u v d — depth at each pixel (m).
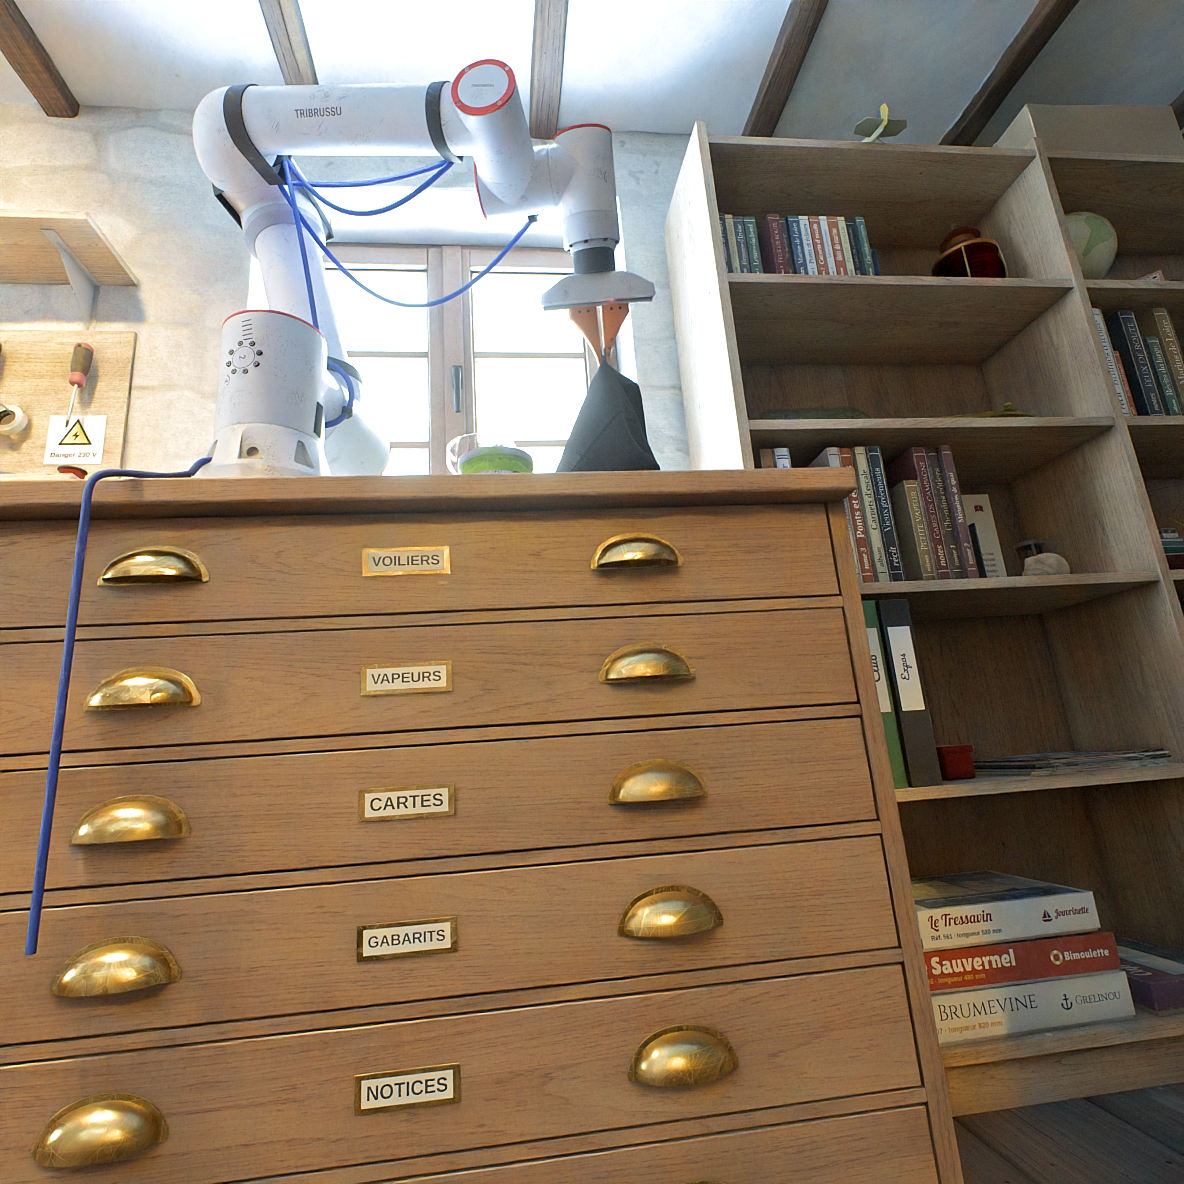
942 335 1.584
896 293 1.422
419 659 0.689
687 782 0.666
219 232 1.610
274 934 0.611
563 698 0.695
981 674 1.502
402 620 0.699
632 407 0.979
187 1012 0.588
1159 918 1.300
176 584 0.682
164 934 0.601
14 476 1.306
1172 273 1.876
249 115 0.877
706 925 0.632
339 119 0.855
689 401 1.554
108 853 0.613
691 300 1.513
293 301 0.950
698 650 0.724
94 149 1.626
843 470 0.763
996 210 1.656
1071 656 1.481
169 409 1.476
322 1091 0.583
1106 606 1.393
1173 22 1.640
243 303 1.565
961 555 1.295
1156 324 1.492
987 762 1.285
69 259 1.436
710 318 1.390
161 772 0.635
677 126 1.817
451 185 1.715
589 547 0.741
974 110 1.787
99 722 0.641
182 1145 0.563
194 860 0.619
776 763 0.702
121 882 0.608
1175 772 1.180
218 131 0.895
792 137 1.874
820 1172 0.609
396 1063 0.595
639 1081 0.612
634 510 0.759
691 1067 0.596
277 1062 0.585
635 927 0.630
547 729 0.686
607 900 0.649
